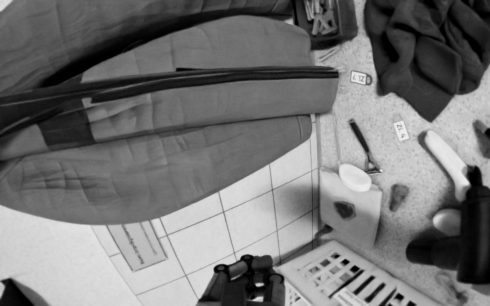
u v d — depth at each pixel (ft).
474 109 0.848
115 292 1.463
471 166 0.928
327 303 1.503
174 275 1.708
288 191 2.119
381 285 1.542
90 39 0.778
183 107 0.924
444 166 1.011
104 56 1.066
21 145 0.686
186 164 1.138
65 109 0.680
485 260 0.611
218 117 1.050
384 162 1.506
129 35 0.927
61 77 0.890
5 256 0.962
